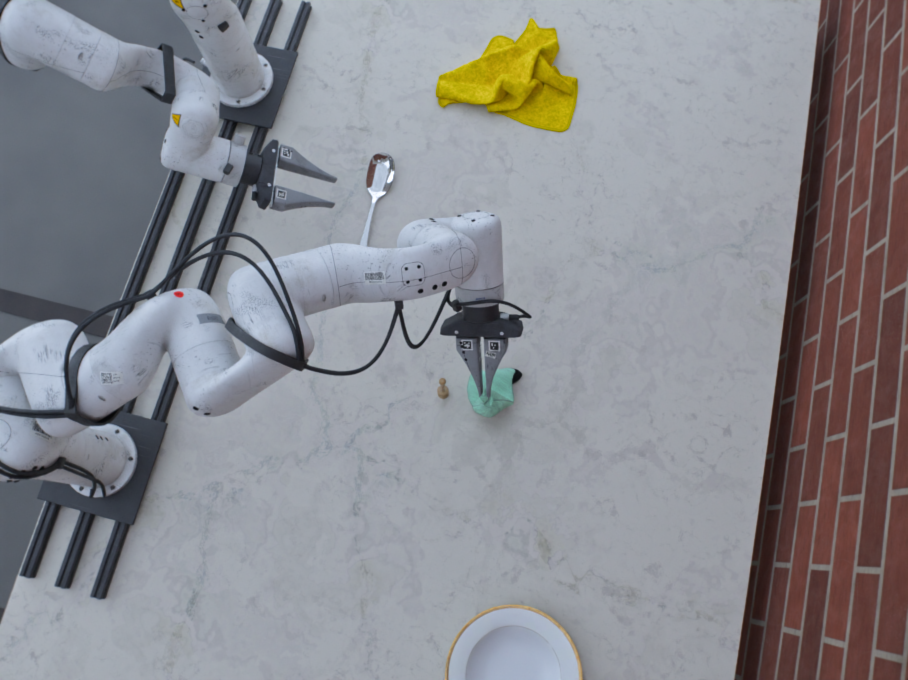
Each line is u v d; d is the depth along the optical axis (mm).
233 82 1399
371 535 1252
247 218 1417
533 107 1469
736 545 1237
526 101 1473
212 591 1231
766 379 1314
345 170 1442
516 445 1290
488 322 1140
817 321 1312
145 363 947
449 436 1296
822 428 1191
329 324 1356
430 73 1499
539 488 1269
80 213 2409
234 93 1433
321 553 1246
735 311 1350
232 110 1453
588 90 1482
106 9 2631
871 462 1014
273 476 1282
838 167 1375
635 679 1183
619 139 1451
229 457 1292
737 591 1217
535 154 1444
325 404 1315
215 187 1436
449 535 1250
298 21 1519
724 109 1466
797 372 1348
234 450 1296
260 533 1256
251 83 1423
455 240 1000
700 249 1384
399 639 1206
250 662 1200
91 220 2401
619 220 1403
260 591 1230
